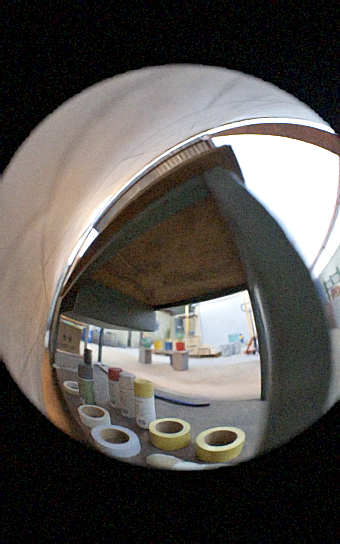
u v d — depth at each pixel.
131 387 0.256
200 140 1.082
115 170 0.210
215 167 0.155
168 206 0.182
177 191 0.172
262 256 0.057
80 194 0.129
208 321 7.325
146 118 0.057
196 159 0.151
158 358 2.724
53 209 0.070
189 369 1.596
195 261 0.392
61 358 0.456
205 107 0.076
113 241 0.240
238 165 0.153
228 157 0.143
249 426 0.092
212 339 6.579
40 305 0.205
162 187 0.195
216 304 7.628
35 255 0.076
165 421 0.146
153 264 0.399
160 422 0.138
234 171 0.165
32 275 0.084
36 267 0.094
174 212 0.192
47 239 0.100
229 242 0.322
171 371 1.480
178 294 0.626
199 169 0.167
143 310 0.701
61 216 0.111
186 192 0.162
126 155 0.160
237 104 0.069
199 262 0.398
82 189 0.120
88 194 0.178
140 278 0.476
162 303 0.754
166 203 0.177
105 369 0.627
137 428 0.115
